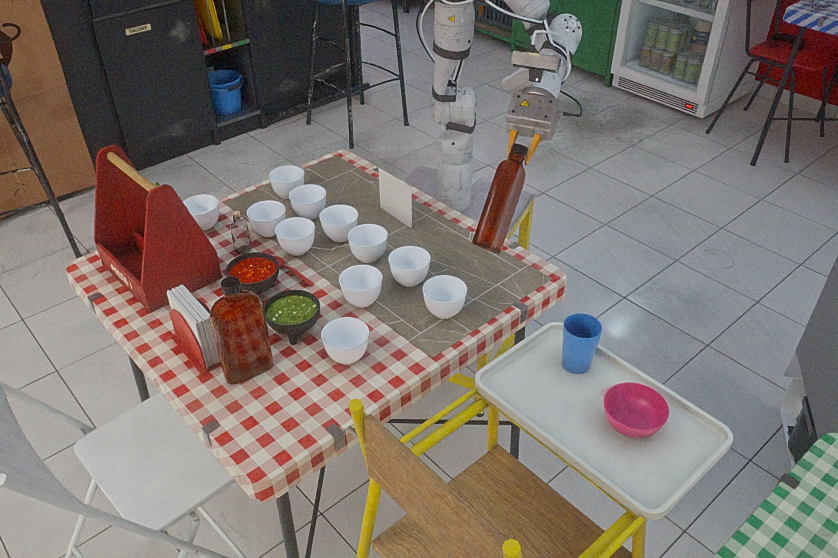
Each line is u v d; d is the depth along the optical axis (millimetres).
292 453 1180
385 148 3569
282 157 3504
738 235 2957
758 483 2001
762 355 2401
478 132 3700
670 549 1844
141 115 3245
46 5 2787
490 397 1235
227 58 3744
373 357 1356
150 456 1534
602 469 1126
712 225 3015
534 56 1341
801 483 1125
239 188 3276
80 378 2338
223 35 3486
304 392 1287
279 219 1631
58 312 2601
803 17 2923
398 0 5436
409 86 4165
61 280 2749
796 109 3901
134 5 3002
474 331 1411
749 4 3290
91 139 3158
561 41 1470
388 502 1963
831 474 1138
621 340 2465
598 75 4278
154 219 1367
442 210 1756
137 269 1565
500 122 3789
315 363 1344
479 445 2115
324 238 1663
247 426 1226
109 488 1471
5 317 2580
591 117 3831
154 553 1845
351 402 988
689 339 2467
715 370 2348
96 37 2949
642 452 1151
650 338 2472
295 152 3543
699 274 2751
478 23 4777
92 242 2947
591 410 1222
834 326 1814
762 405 2227
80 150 3132
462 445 2115
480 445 2115
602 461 1138
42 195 3116
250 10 3384
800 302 2617
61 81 2947
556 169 3393
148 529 1316
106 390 2296
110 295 1506
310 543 1596
